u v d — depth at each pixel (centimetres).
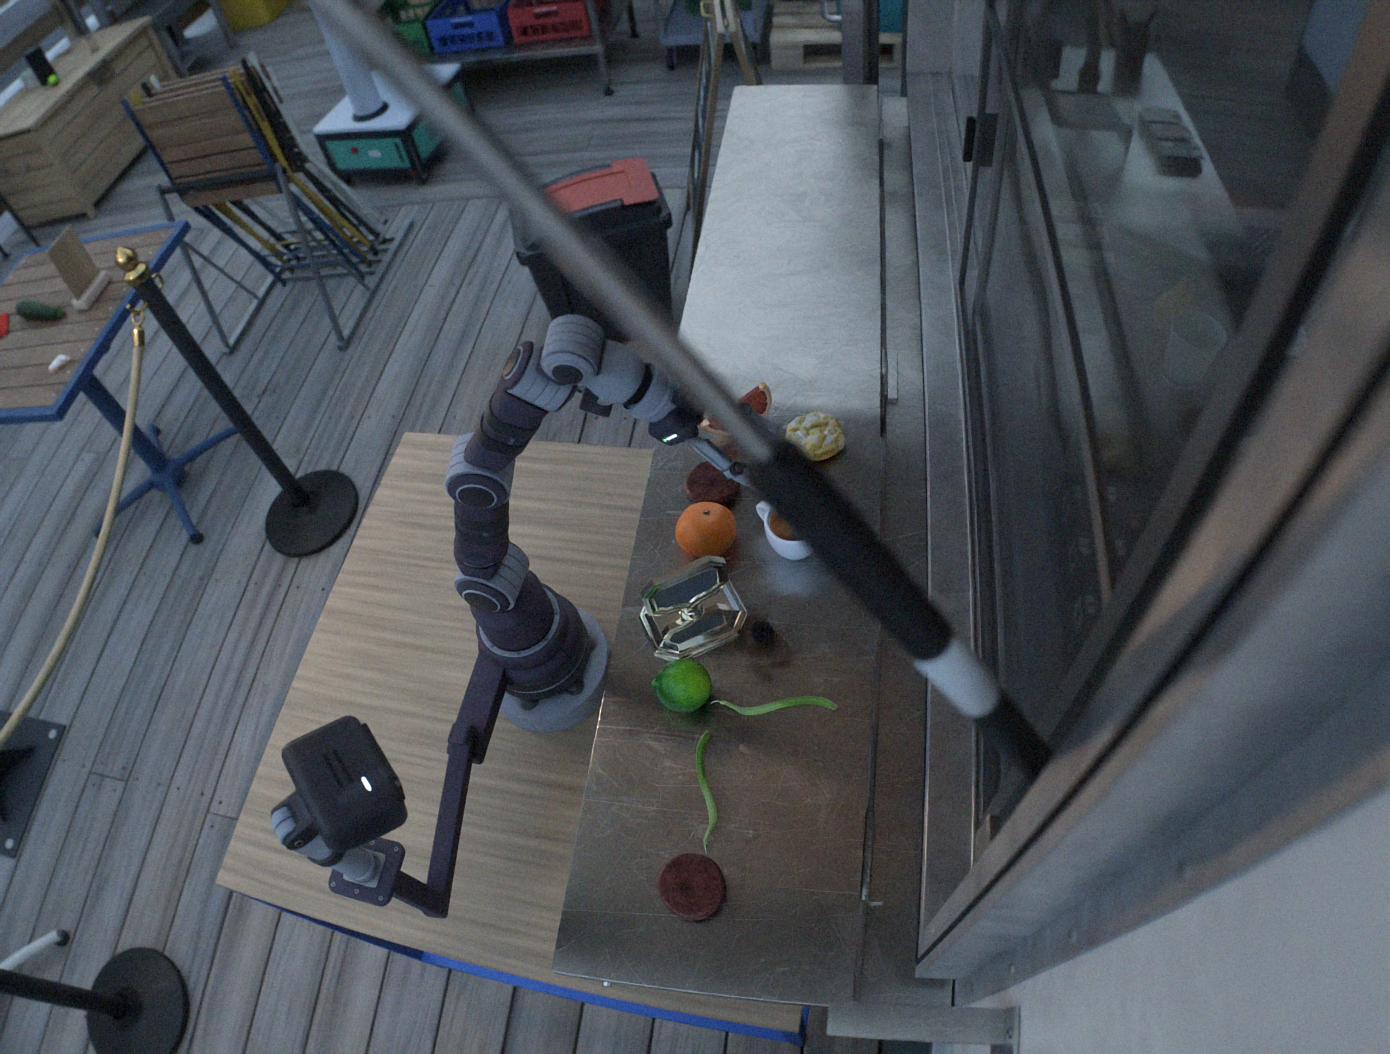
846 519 23.0
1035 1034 44.9
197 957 171.0
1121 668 24.7
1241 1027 21.4
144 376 288.0
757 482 21.9
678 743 90.1
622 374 63.9
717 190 143.1
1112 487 91.7
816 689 91.7
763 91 161.5
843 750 87.7
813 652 94.2
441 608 122.2
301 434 258.3
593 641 111.3
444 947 95.7
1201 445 29.7
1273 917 20.8
